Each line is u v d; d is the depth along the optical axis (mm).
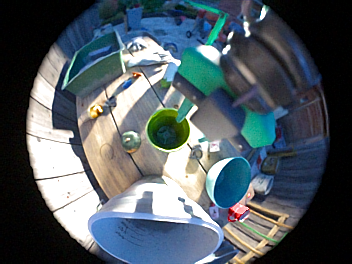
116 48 376
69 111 240
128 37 712
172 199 127
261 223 353
